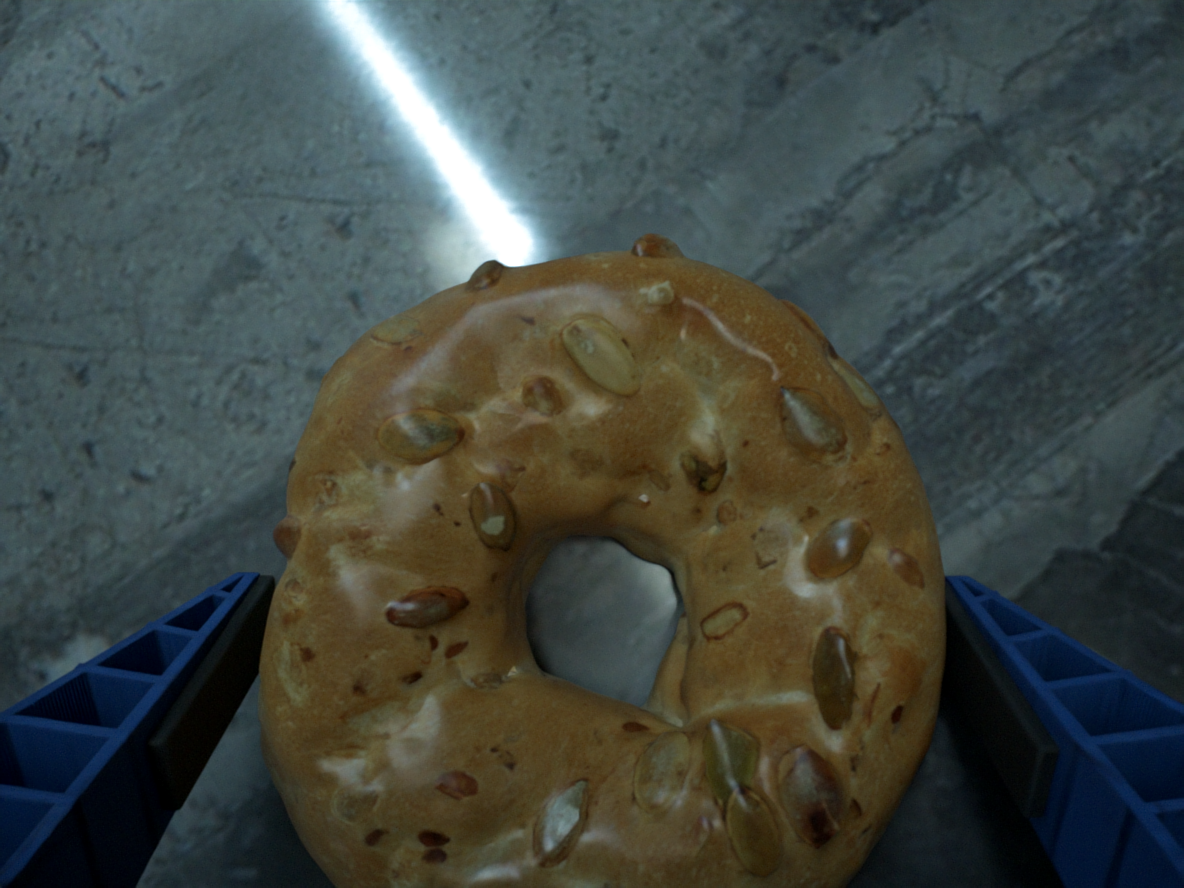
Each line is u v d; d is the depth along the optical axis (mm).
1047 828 87
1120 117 130
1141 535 121
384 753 97
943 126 132
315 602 98
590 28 138
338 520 99
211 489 130
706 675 104
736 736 95
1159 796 85
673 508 107
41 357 135
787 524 101
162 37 142
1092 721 93
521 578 113
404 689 98
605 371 100
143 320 135
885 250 129
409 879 95
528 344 103
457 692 101
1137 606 119
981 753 118
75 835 74
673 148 134
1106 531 121
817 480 99
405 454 100
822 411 98
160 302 135
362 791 95
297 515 102
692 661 106
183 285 135
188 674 95
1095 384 124
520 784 97
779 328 102
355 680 97
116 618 128
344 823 96
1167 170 129
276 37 141
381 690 98
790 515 102
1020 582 121
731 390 102
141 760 85
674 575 114
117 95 141
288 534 101
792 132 133
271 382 132
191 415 132
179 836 122
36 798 75
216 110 139
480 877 94
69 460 132
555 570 125
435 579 100
